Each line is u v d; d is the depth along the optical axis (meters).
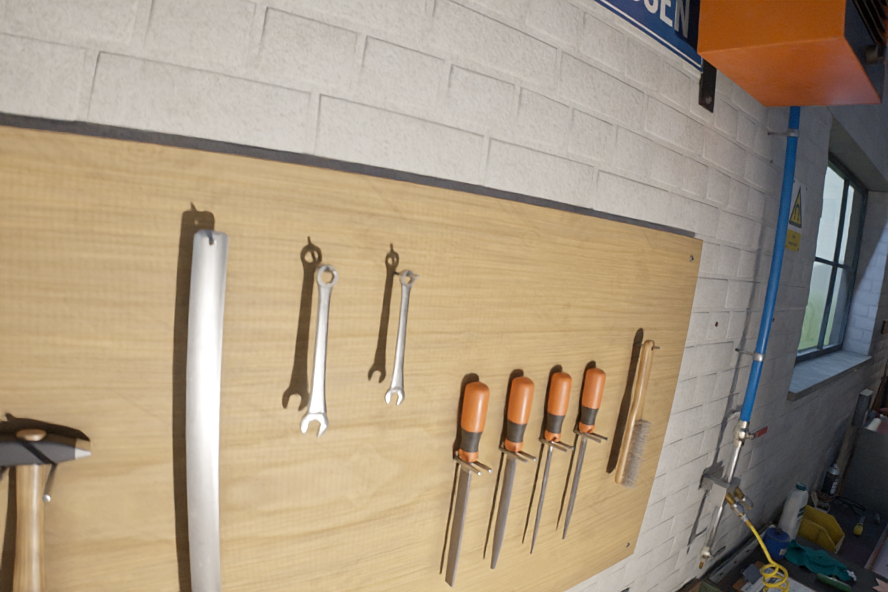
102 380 0.389
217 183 0.425
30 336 0.349
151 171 0.390
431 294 0.580
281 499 0.507
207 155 0.416
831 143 1.790
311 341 0.503
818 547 1.535
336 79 0.495
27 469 0.338
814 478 2.141
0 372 0.338
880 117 1.932
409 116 0.554
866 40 0.658
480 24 0.586
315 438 0.521
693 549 1.286
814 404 1.823
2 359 0.338
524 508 0.746
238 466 0.474
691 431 1.100
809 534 1.651
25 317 0.345
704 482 1.193
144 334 0.406
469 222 0.595
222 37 0.423
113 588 0.409
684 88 0.868
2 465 0.326
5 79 0.326
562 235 0.692
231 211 0.437
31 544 0.339
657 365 0.904
